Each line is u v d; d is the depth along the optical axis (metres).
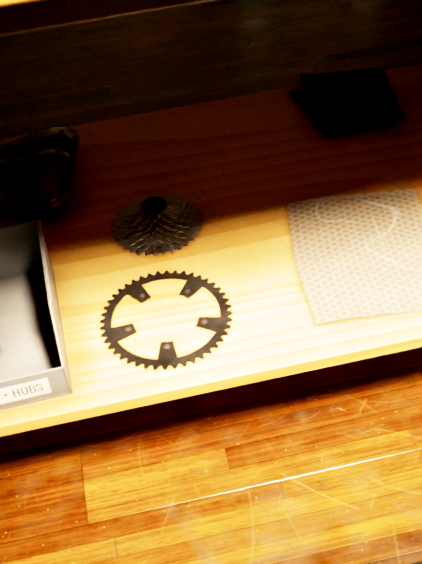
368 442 1.189
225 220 1.218
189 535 1.105
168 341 1.054
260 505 1.129
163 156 1.346
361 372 1.281
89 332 1.076
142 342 1.056
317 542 1.084
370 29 2.058
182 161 1.333
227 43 2.062
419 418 1.212
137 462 1.194
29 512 1.149
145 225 1.184
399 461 1.162
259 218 1.215
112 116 1.861
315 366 1.024
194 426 1.232
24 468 1.202
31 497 1.166
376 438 1.192
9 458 1.216
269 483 1.153
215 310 1.087
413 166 1.277
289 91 1.442
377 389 1.255
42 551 1.105
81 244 1.204
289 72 1.940
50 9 0.552
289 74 1.933
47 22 0.559
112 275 1.151
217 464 1.181
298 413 1.235
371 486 1.137
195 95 1.898
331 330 1.047
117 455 1.205
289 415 1.233
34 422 0.985
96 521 1.131
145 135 1.394
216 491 1.150
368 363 1.293
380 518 1.101
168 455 1.199
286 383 1.277
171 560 1.081
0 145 1.291
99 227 1.229
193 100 1.884
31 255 1.138
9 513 1.150
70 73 2.015
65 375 0.977
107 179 1.313
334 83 1.422
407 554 1.062
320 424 1.217
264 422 1.228
